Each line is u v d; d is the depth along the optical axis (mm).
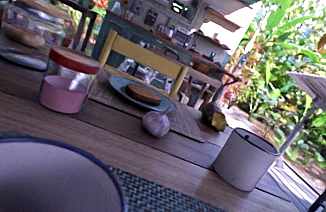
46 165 137
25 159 131
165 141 420
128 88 549
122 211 108
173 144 424
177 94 3771
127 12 3235
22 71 417
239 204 338
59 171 140
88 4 2730
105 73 650
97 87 509
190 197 290
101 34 2966
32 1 392
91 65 322
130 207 228
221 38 3400
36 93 364
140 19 3328
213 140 557
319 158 4595
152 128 397
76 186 142
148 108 509
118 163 292
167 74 1034
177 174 334
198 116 707
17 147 125
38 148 131
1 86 339
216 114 626
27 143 127
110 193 128
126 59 2373
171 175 324
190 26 3385
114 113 431
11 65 420
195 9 3332
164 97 649
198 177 354
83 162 137
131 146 346
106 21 2917
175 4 3258
